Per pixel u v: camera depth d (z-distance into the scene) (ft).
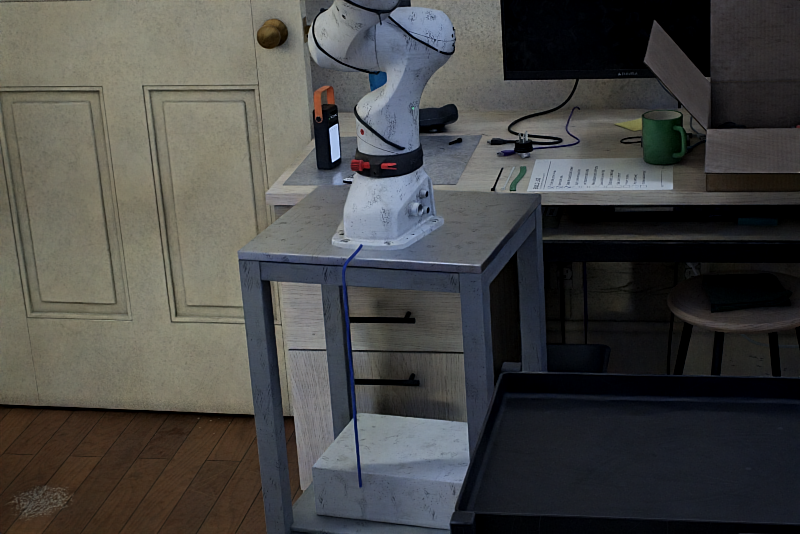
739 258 10.339
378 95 9.382
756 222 10.660
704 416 6.865
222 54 12.255
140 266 13.035
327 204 10.153
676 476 6.383
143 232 12.924
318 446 11.417
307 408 11.329
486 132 11.846
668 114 10.913
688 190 10.275
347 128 12.198
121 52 12.433
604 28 11.570
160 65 12.399
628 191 10.334
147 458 12.727
